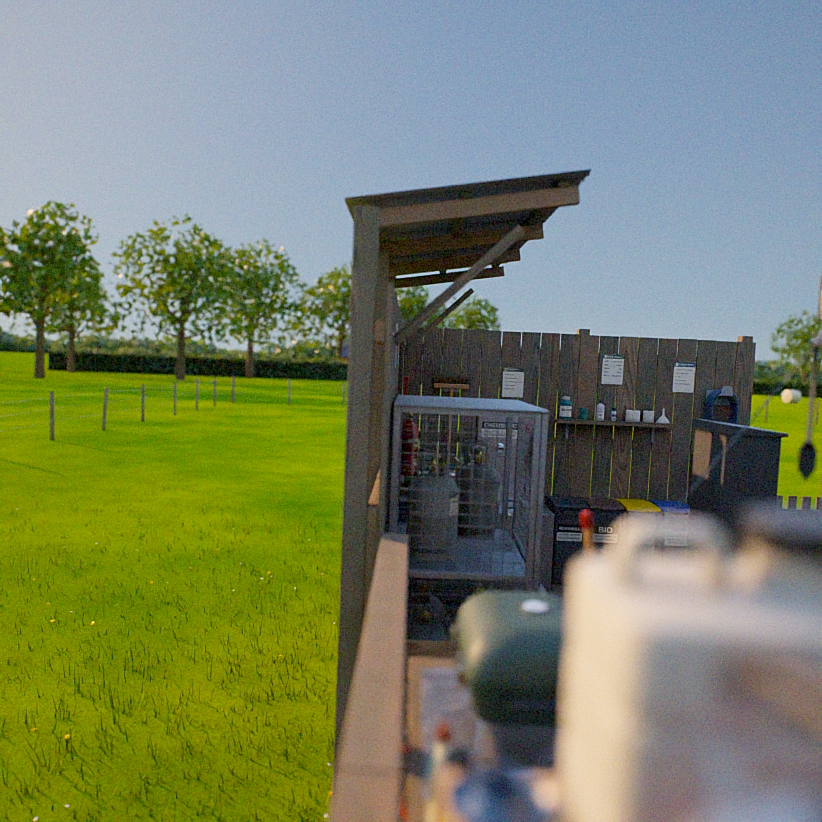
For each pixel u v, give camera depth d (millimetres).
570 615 1588
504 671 1414
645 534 562
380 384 3650
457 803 669
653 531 562
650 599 538
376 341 2606
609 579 588
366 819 983
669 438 5751
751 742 492
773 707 489
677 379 5713
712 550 565
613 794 513
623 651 505
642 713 494
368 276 2589
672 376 5716
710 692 488
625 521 5377
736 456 3423
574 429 5809
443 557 3148
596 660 564
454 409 2946
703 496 3648
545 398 5727
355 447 2633
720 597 547
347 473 2640
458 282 2868
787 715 489
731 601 539
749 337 5757
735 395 5577
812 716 275
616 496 5785
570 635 1465
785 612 519
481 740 1541
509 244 2857
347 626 2681
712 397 5609
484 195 2963
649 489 5780
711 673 487
